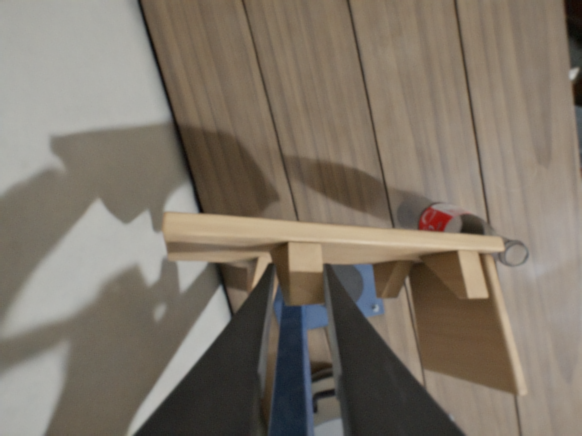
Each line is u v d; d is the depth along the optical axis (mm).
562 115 421
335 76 422
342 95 425
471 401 496
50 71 226
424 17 407
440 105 424
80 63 264
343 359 110
